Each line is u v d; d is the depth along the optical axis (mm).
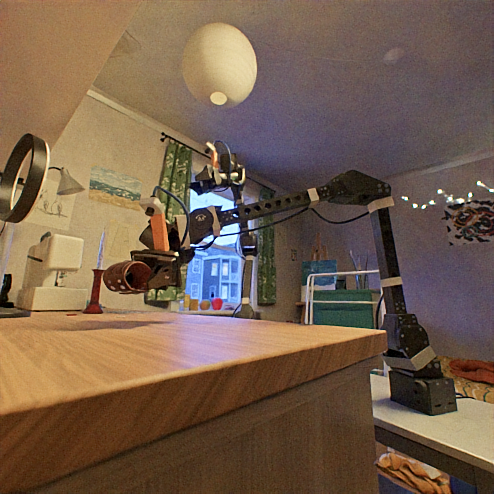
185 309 2089
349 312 1823
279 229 3327
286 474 276
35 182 635
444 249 2599
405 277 2791
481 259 2399
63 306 971
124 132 1994
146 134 2129
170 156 2136
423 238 2736
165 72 1746
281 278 3222
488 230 2384
